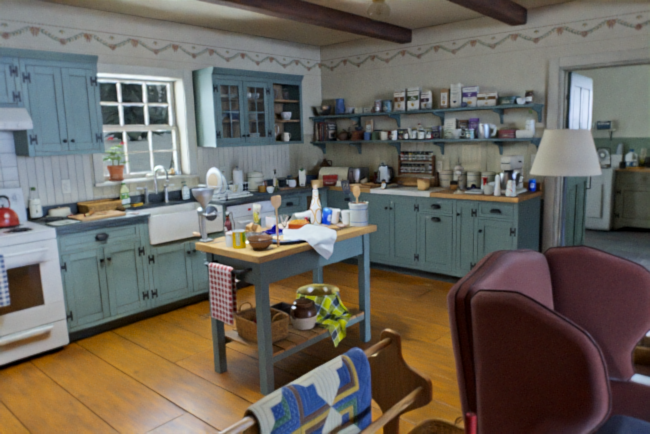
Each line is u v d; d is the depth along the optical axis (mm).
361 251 3479
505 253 1586
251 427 1238
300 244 2937
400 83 5614
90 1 3934
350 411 1432
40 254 3379
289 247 2866
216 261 3023
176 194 4890
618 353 1667
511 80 4797
